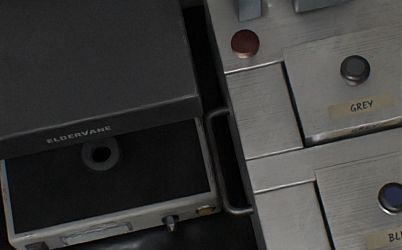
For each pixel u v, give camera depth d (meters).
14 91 0.780
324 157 0.815
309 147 0.820
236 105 0.838
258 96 0.840
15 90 0.780
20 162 0.951
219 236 0.975
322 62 0.818
